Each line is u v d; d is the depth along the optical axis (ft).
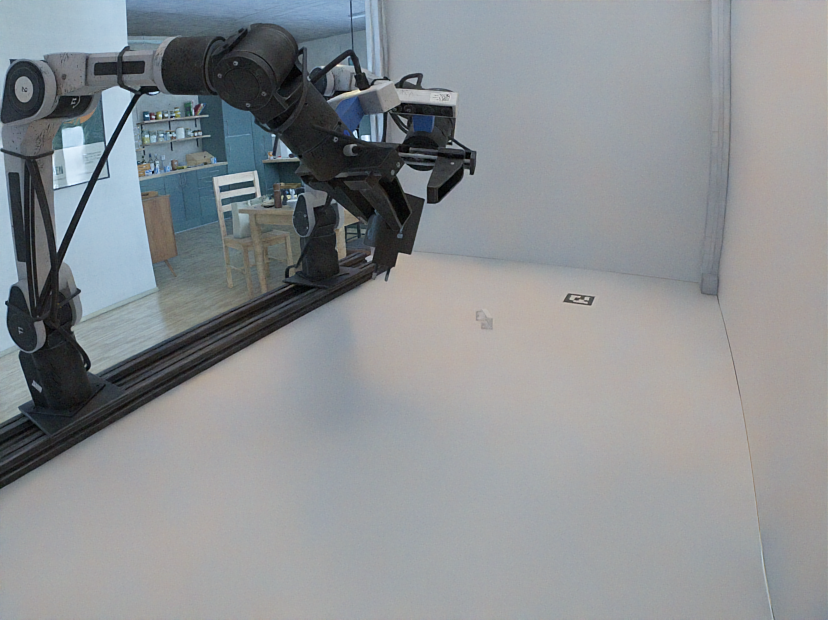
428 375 2.281
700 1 2.647
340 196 1.727
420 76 2.060
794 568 0.882
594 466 1.593
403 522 1.412
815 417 0.963
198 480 1.591
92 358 9.217
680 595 1.033
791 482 1.029
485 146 3.816
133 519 1.376
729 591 1.009
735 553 1.121
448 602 1.123
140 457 1.697
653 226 3.397
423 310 3.061
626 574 1.138
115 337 10.266
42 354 1.668
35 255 1.477
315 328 2.860
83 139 10.458
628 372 2.192
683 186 3.189
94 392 1.907
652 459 1.588
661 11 2.807
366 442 1.809
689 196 3.191
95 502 1.431
